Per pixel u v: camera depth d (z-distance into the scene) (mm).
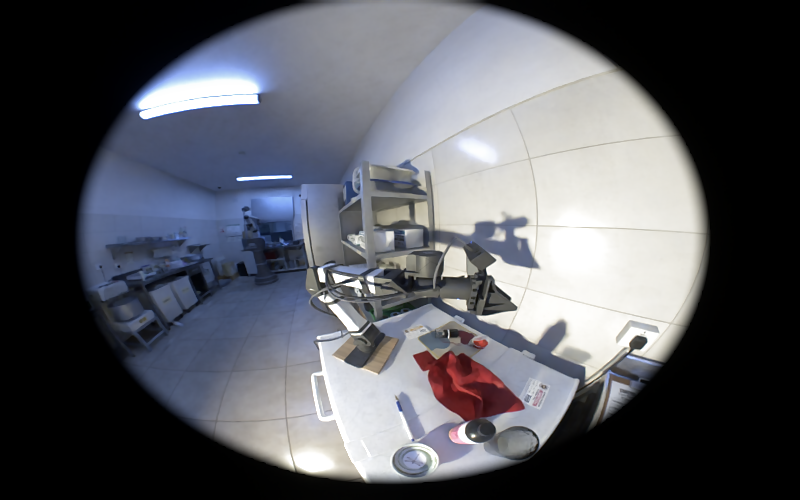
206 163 1211
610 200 155
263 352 768
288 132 1205
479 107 356
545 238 326
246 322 1142
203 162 1152
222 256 2565
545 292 319
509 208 418
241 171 1883
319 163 2307
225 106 479
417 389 226
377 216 1492
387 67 494
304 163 2197
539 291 337
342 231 1385
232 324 1032
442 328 510
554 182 271
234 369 472
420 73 492
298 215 3643
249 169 1904
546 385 128
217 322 974
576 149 185
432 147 662
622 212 134
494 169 428
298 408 320
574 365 152
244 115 692
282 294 2033
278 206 3291
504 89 238
